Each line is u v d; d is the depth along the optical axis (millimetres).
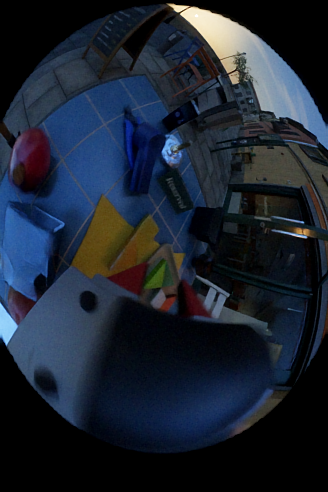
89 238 155
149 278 222
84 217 148
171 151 241
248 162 2972
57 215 114
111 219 180
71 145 110
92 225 157
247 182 2510
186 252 347
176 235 304
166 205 267
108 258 182
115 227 187
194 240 373
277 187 1643
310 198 648
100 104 122
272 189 1775
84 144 126
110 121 146
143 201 223
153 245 251
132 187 175
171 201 271
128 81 139
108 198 173
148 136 150
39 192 84
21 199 57
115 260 178
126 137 168
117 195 184
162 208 260
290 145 1815
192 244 367
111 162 166
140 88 165
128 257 194
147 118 198
